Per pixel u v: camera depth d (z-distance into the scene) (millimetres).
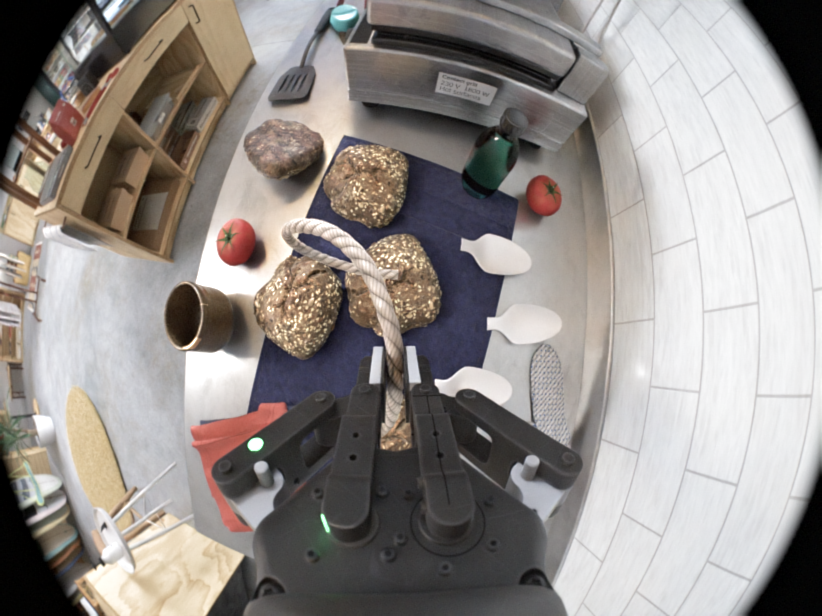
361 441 79
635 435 234
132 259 1088
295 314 285
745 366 100
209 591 613
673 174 197
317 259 276
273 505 65
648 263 252
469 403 105
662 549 128
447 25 207
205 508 279
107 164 647
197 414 296
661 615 71
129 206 730
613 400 289
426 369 138
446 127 378
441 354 339
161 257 1019
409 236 325
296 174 345
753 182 78
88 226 481
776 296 66
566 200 389
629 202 285
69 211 333
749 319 101
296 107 356
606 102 305
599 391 315
